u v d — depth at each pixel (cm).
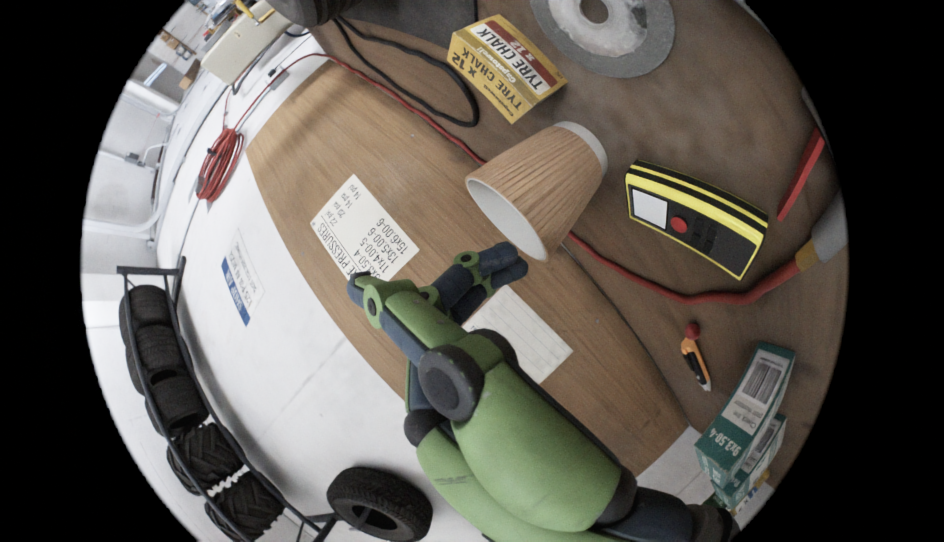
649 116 9.9
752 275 8.0
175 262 62.3
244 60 19.9
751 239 5.8
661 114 8.9
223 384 54.3
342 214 48.0
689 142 8.4
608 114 12.9
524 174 15.1
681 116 7.7
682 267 16.7
